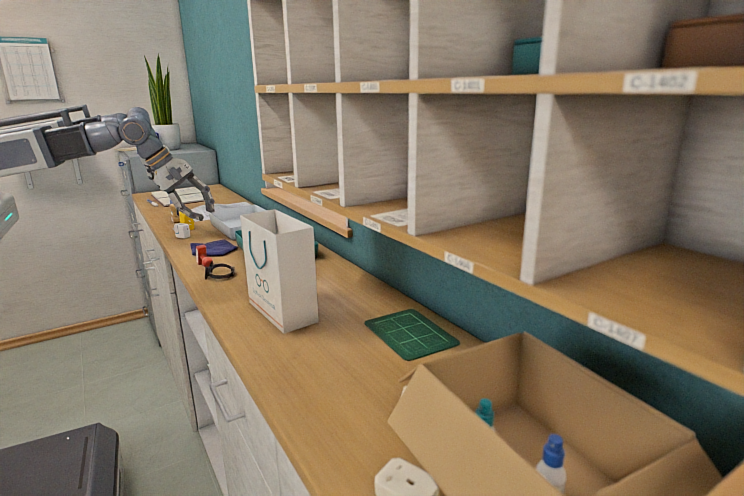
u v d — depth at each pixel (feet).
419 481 1.901
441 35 1.895
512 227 2.213
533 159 1.472
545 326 2.641
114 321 9.608
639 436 1.822
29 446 5.138
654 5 1.518
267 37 3.436
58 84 8.125
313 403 2.511
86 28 8.125
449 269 3.286
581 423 2.076
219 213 5.921
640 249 1.893
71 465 4.868
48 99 8.107
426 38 1.861
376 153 2.653
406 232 2.162
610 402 1.919
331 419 2.388
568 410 2.133
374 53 2.481
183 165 3.804
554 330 2.592
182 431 6.569
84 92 8.352
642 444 1.815
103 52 8.343
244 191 7.269
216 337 3.344
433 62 1.909
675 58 1.495
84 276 9.133
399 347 3.019
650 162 1.756
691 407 2.030
